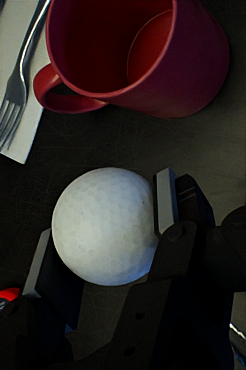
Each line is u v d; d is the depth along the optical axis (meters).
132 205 0.149
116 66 0.329
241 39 0.305
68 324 0.156
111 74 0.320
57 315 0.153
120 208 0.148
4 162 0.404
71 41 0.279
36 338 0.132
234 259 0.116
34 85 0.285
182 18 0.230
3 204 0.405
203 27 0.259
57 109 0.316
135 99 0.253
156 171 0.335
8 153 0.395
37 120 0.382
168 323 0.098
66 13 0.270
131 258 0.150
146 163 0.339
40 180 0.385
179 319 0.106
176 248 0.121
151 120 0.336
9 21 0.394
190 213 0.139
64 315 0.154
